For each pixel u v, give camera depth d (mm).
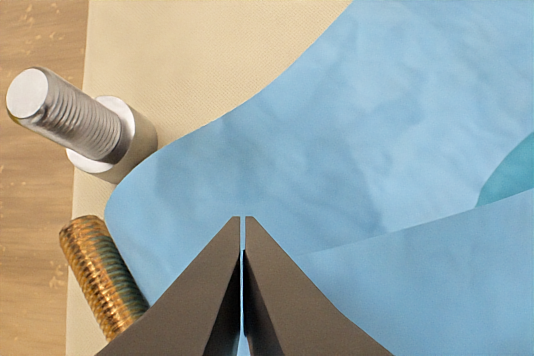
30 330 249
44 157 266
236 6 260
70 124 205
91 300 223
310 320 89
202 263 104
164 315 88
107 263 227
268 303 93
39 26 284
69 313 245
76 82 271
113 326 215
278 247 111
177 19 265
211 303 92
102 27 273
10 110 193
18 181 267
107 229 242
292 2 254
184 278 99
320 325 87
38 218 260
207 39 259
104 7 274
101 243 230
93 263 225
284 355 81
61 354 244
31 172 266
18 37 286
